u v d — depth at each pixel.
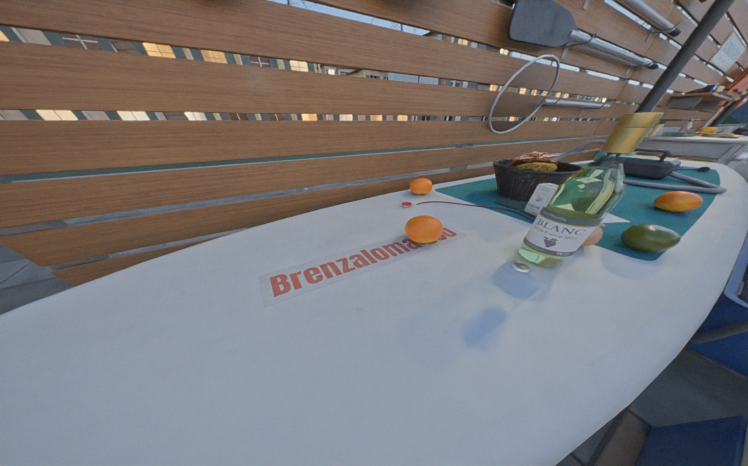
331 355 0.231
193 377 0.211
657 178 0.903
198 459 0.160
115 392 0.199
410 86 0.659
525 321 0.270
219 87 0.456
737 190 0.779
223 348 0.238
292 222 0.536
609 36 0.978
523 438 0.175
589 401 0.199
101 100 0.391
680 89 1.840
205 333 0.255
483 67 0.747
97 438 0.170
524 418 0.184
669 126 2.354
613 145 0.255
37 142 0.384
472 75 0.744
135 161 0.459
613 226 0.511
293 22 0.453
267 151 0.572
